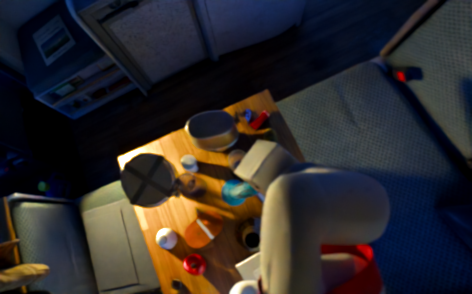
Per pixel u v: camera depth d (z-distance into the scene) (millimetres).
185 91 1927
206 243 862
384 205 264
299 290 260
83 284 1201
